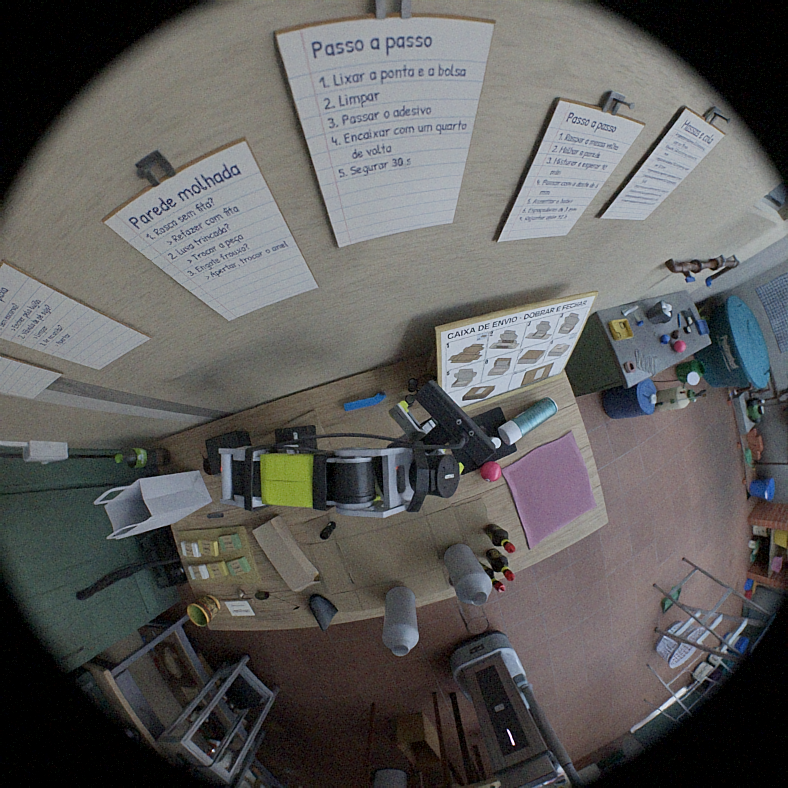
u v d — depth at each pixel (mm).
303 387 729
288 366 544
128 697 438
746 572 1134
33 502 554
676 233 348
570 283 530
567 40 67
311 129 122
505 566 540
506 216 272
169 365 347
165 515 493
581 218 291
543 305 479
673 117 105
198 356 363
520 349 573
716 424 1519
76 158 57
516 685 818
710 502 1372
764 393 1266
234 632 1246
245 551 627
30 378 169
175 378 395
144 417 498
